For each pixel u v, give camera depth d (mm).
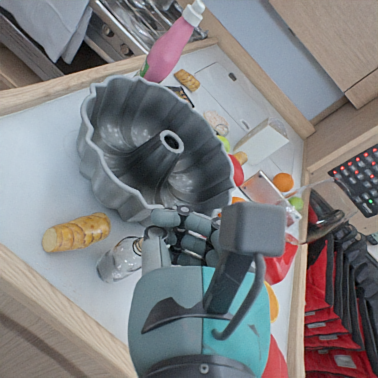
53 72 937
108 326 294
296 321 481
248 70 1123
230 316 117
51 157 357
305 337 782
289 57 1126
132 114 463
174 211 190
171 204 447
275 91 1128
